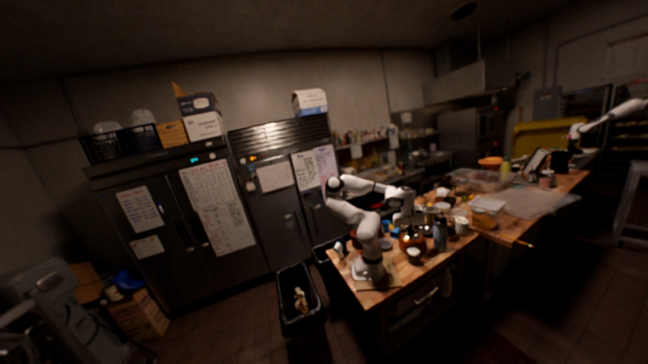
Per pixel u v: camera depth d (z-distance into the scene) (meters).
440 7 2.196
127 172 1.478
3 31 1.115
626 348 0.877
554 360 0.929
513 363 0.966
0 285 0.766
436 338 1.221
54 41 1.334
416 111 3.789
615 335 0.941
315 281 2.103
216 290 1.953
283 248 2.143
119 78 1.965
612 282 1.214
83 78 1.835
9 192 1.542
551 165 1.602
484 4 2.256
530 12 2.643
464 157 3.464
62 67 1.641
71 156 1.912
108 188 1.438
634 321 0.970
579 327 1.033
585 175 1.403
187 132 1.630
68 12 1.150
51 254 1.748
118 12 1.279
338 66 2.979
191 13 1.506
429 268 0.950
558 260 1.527
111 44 1.567
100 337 1.104
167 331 1.741
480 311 1.264
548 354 0.961
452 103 4.196
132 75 2.008
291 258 2.205
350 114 3.218
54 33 1.267
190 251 1.785
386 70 3.339
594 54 2.499
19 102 1.658
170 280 1.753
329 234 2.348
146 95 2.101
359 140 3.087
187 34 1.752
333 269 1.385
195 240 1.803
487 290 1.293
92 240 2.121
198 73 2.274
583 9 2.458
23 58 1.386
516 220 1.100
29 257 1.563
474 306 1.368
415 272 0.950
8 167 1.577
